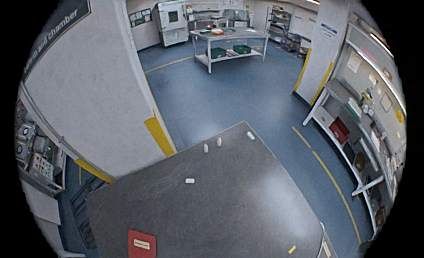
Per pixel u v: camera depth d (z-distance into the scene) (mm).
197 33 2216
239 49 2781
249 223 459
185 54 3467
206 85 2422
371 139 624
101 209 450
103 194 506
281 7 3202
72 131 289
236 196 538
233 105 2084
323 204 1055
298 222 421
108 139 431
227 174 603
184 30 3717
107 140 431
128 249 347
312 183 1263
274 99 2183
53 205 614
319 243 305
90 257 501
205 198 538
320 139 1648
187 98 2211
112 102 346
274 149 1601
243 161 639
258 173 598
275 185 554
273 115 1952
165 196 540
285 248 351
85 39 154
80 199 1069
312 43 1329
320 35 1095
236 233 436
